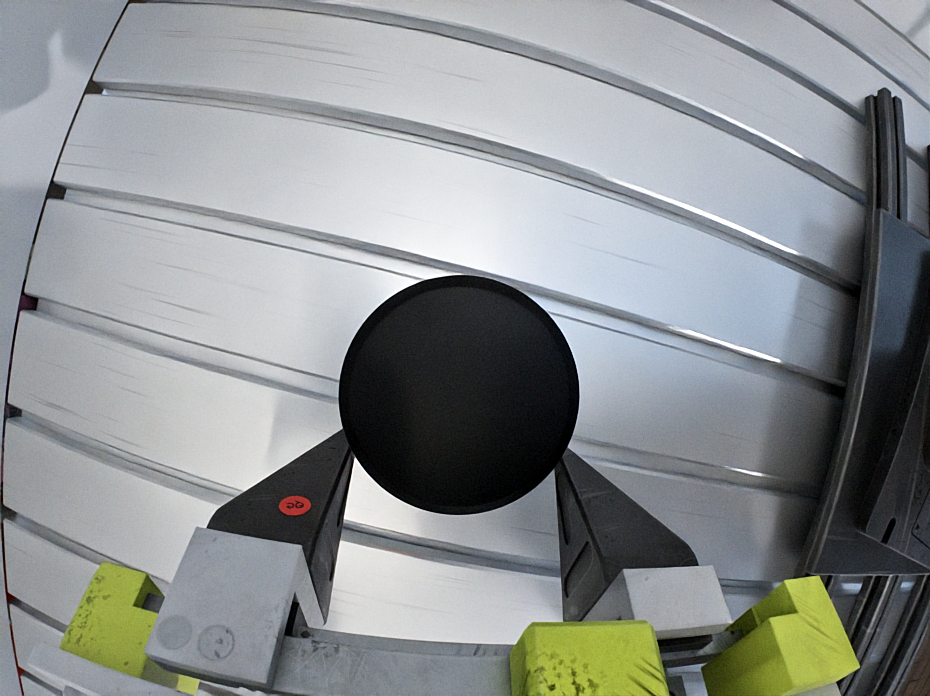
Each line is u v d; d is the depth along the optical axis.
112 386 0.183
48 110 0.158
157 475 0.192
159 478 0.190
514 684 0.065
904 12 0.202
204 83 0.184
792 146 0.210
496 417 0.118
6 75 0.125
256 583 0.072
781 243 0.210
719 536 0.209
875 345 0.188
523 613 0.201
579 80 0.199
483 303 0.117
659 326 0.210
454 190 0.195
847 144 0.214
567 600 0.113
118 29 0.178
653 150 0.203
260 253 0.189
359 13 0.196
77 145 0.178
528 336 0.118
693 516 0.208
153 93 0.193
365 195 0.192
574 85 0.199
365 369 0.115
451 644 0.081
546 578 0.202
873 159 0.209
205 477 0.188
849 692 0.201
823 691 0.064
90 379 0.182
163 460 0.186
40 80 0.146
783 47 0.210
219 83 0.185
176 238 0.185
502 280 0.200
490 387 0.118
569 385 0.119
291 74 0.188
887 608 0.202
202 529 0.079
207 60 0.184
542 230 0.199
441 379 0.117
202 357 0.199
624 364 0.203
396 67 0.192
